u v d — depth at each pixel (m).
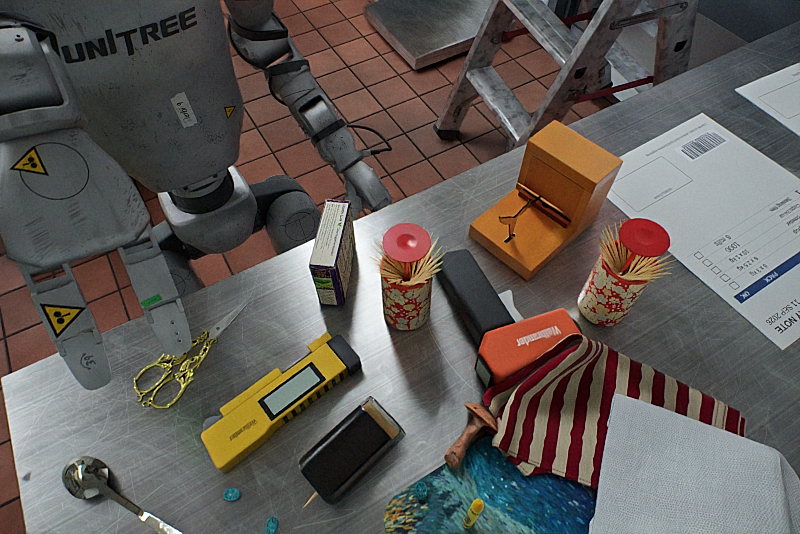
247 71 2.232
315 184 1.871
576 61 1.358
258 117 2.070
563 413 0.484
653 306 0.556
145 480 0.462
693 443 0.456
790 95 0.743
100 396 0.504
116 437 0.483
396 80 2.196
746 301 0.558
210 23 0.592
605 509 0.439
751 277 0.575
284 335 0.539
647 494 0.437
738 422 0.482
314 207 0.916
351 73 2.224
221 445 0.459
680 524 0.413
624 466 0.454
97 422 0.490
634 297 0.496
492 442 0.458
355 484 0.446
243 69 2.240
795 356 0.525
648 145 0.690
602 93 1.545
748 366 0.519
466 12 2.331
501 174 0.664
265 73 0.801
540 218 0.597
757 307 0.554
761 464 0.425
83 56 0.538
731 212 0.626
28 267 0.352
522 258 0.566
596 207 0.585
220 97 0.660
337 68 2.242
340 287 0.529
